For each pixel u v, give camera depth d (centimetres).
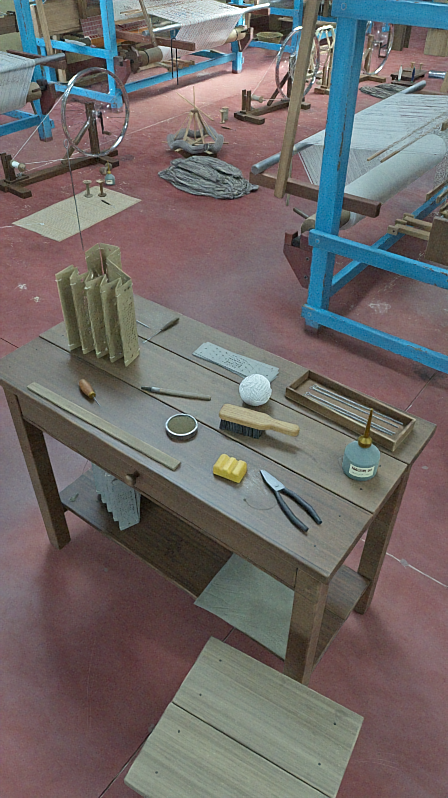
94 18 646.4
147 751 115.5
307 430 142.2
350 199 265.9
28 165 489.4
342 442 139.2
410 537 213.3
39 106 512.8
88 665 178.6
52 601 194.4
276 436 140.7
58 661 179.5
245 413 139.8
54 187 454.6
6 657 180.5
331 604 171.7
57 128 561.7
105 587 198.3
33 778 156.2
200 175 442.4
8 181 445.8
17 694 172.3
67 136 461.7
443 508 223.1
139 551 185.2
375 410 146.6
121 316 151.0
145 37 540.0
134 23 687.9
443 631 186.7
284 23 966.8
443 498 226.7
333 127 244.4
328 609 170.7
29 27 477.8
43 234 393.9
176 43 523.7
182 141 483.5
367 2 209.6
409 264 251.6
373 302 331.3
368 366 287.9
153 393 152.4
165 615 190.7
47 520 200.3
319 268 284.9
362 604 187.5
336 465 133.7
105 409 147.9
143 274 354.8
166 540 188.3
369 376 282.1
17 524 217.6
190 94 649.8
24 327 313.0
